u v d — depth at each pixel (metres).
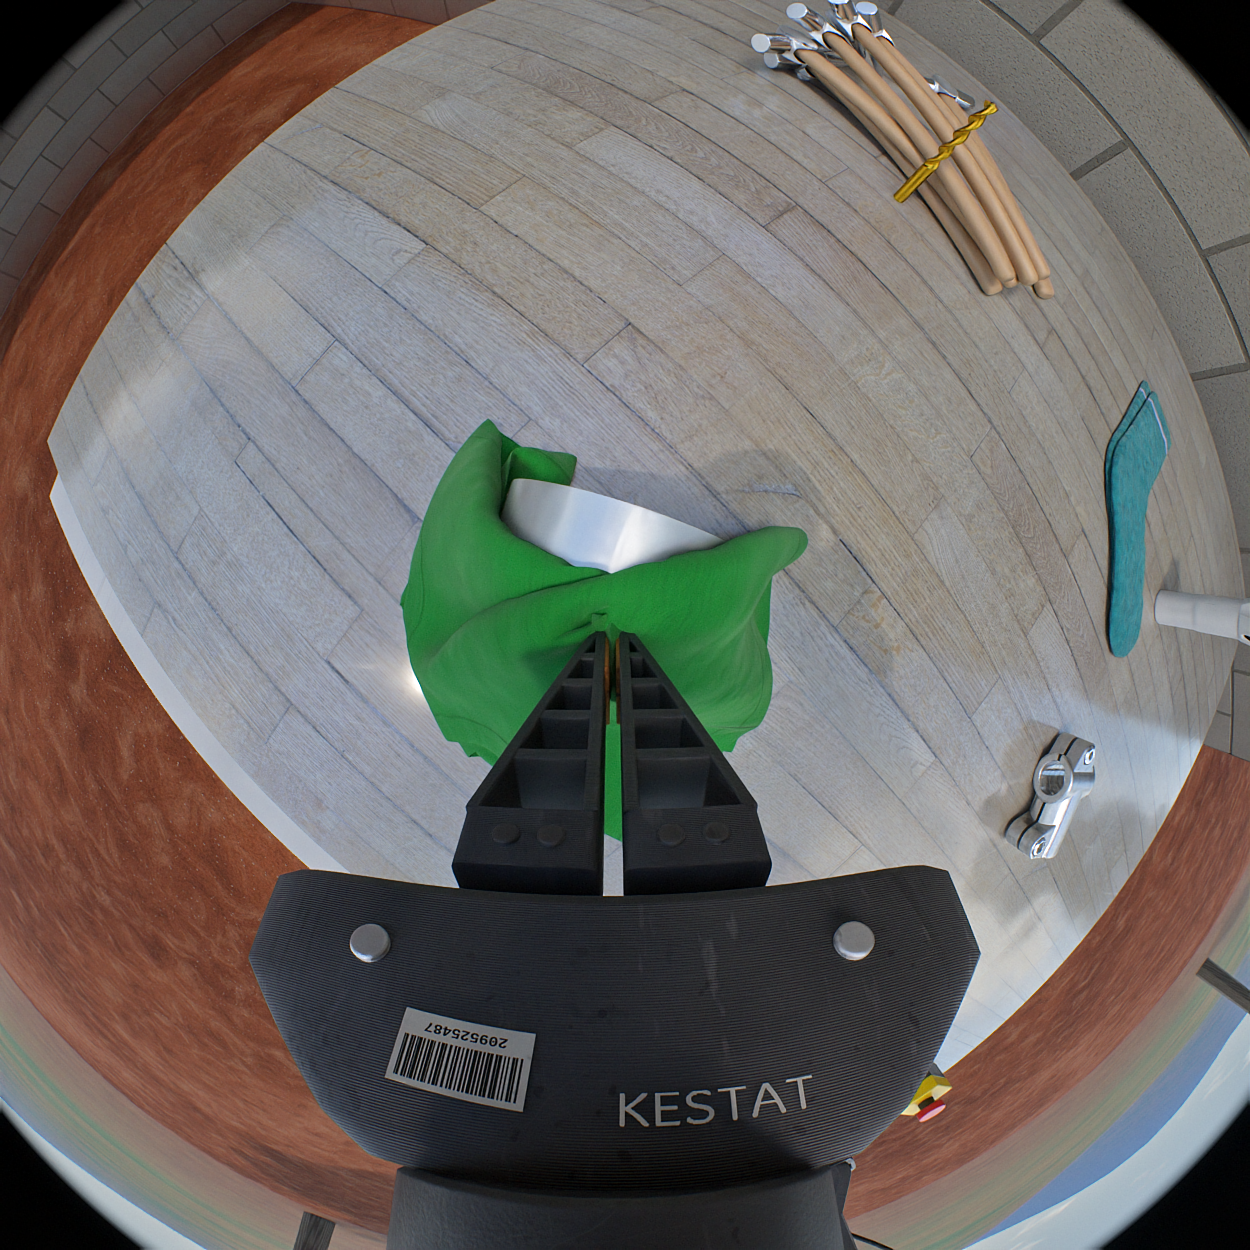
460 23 0.183
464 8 0.572
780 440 0.256
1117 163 0.189
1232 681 0.507
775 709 0.275
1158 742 0.330
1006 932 0.335
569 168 0.223
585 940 0.051
